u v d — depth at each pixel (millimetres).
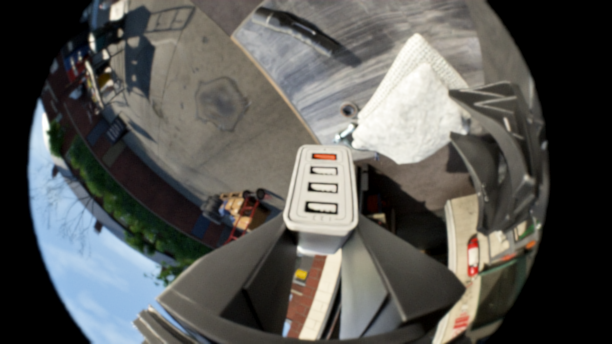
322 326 583
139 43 663
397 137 190
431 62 95
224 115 1376
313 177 66
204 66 943
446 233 1712
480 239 541
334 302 691
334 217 51
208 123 1553
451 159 797
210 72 987
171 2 371
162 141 2490
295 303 6167
